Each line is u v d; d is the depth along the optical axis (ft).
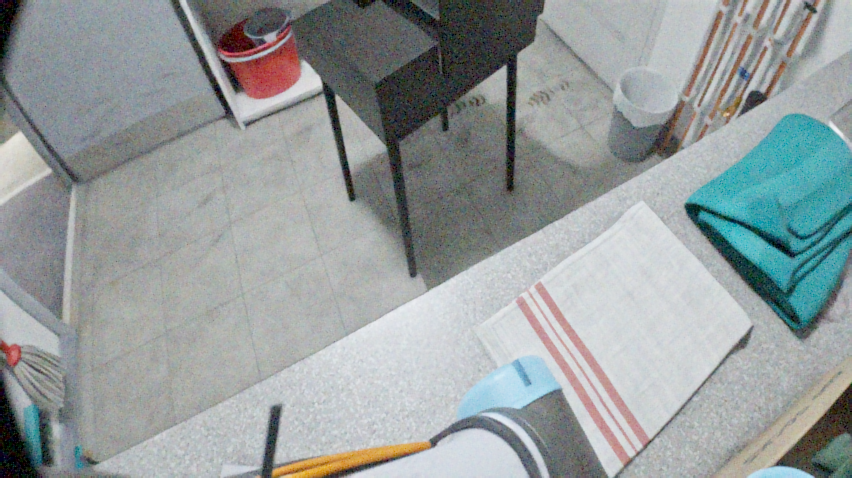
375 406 1.569
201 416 1.559
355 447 1.494
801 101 2.355
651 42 5.688
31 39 4.555
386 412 1.556
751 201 1.710
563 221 1.968
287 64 6.592
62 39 4.838
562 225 1.957
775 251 1.626
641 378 1.558
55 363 3.967
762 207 1.680
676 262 1.762
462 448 0.561
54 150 5.832
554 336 1.662
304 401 1.586
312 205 5.870
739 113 4.358
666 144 5.865
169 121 6.462
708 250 1.852
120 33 5.249
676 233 1.907
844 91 2.408
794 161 1.872
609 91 6.856
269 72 6.445
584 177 5.930
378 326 1.735
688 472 1.389
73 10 4.708
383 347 1.688
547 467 0.583
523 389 0.703
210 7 6.175
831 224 1.733
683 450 1.429
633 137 5.659
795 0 3.670
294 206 5.874
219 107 6.773
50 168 5.981
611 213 1.980
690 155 2.151
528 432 0.616
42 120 5.307
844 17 3.246
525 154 6.202
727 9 4.276
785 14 3.827
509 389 0.704
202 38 5.468
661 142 6.130
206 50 5.591
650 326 1.664
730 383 1.539
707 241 1.876
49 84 5.077
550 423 0.665
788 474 0.572
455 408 1.554
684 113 5.591
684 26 5.081
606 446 1.436
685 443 1.441
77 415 4.359
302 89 6.855
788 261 1.597
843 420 1.388
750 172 1.879
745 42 4.186
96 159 6.174
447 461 0.520
